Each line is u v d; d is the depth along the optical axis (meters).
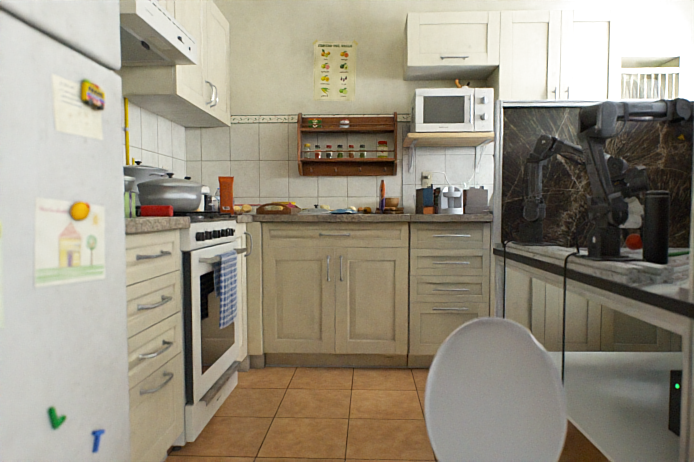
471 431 0.912
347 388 2.409
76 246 0.907
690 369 0.927
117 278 1.057
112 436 1.037
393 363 2.723
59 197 0.858
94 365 0.968
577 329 2.616
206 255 1.867
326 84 3.166
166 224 1.497
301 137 3.136
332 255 2.639
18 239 0.758
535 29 2.787
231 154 3.215
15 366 0.752
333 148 3.186
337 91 3.166
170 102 2.478
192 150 3.224
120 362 1.070
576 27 2.777
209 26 2.769
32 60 0.789
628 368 2.022
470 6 3.108
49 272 0.830
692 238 0.901
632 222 1.681
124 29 1.833
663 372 1.972
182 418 1.722
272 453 1.765
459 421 0.918
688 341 0.926
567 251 1.640
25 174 0.773
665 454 1.309
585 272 1.352
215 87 2.772
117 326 1.057
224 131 3.209
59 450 0.859
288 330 2.672
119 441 1.066
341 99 3.167
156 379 1.511
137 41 1.963
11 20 0.743
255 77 3.186
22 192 0.766
